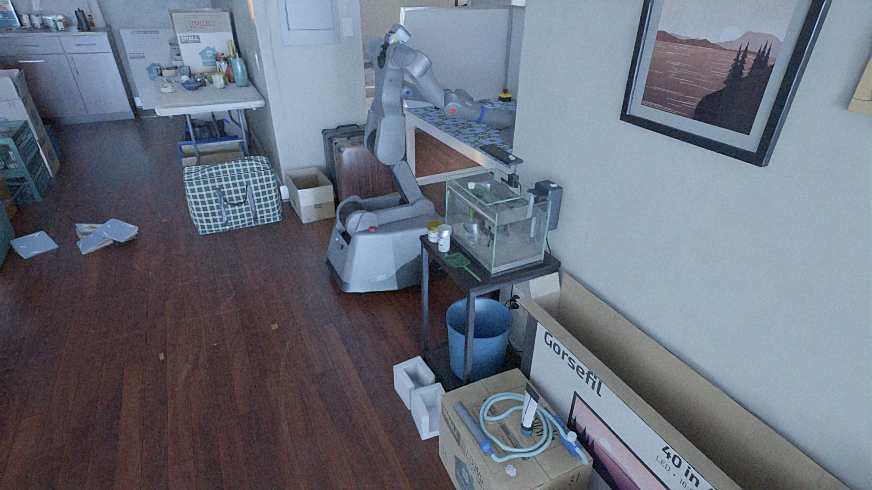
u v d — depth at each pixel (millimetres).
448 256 1665
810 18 871
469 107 2287
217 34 4037
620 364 1489
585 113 1444
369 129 2453
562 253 1694
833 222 929
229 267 2858
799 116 940
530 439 1472
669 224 1262
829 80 885
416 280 2625
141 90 5760
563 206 1632
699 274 1215
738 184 1075
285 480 1687
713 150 1086
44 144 3952
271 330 2372
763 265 1066
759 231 1057
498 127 2404
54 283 2693
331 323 2424
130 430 1861
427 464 1747
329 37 3298
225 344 2281
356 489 1661
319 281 2745
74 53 4968
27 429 1864
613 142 1371
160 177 4029
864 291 910
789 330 1048
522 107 1715
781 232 1017
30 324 2391
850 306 936
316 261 2930
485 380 1678
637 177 1322
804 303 1008
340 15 3270
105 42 5025
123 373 2115
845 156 889
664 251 1296
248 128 5037
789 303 1035
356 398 2007
